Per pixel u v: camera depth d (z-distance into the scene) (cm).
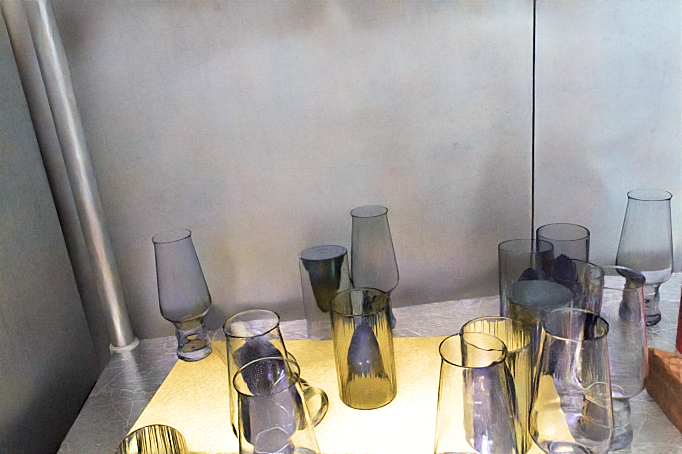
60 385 89.7
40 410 82.8
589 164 102.3
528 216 104.6
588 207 104.9
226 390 83.5
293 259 103.8
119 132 94.4
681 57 97.5
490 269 107.4
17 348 78.7
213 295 104.9
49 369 86.8
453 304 102.0
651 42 96.3
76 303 98.9
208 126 95.2
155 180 97.4
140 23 89.4
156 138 95.2
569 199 104.2
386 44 93.2
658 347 83.6
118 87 92.2
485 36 93.9
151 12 89.0
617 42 95.9
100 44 89.9
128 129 94.4
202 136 95.6
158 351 96.8
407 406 76.0
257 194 99.5
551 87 97.4
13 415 75.8
